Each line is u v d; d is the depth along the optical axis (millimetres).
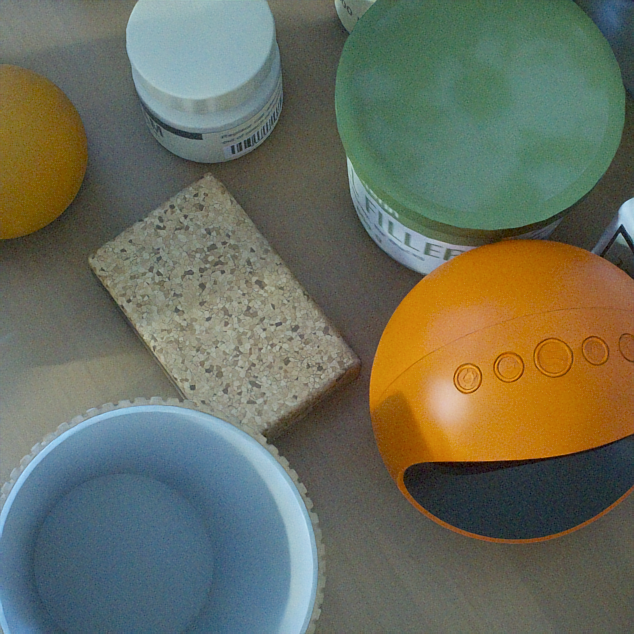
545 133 436
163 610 467
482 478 450
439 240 454
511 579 478
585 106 439
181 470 446
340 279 509
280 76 500
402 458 416
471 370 393
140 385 498
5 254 512
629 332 398
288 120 528
